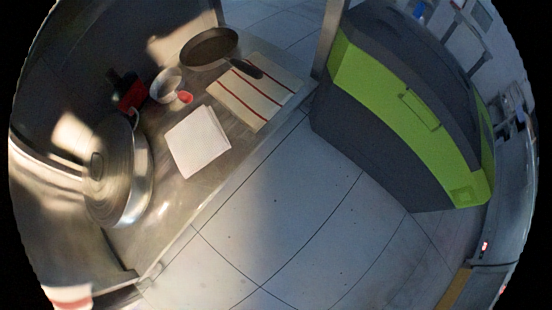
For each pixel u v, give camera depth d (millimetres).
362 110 400
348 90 380
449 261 488
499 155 406
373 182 639
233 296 524
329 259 567
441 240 542
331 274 549
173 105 522
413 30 257
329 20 310
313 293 528
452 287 368
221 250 576
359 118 432
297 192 633
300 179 645
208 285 533
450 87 209
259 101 514
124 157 335
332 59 363
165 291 504
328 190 634
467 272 315
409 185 467
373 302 491
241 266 562
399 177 484
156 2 329
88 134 424
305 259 570
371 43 231
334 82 391
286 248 582
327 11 289
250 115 500
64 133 272
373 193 628
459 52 778
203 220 604
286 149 672
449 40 808
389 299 485
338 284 535
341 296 517
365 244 577
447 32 210
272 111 504
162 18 418
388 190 602
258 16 900
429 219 584
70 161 351
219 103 520
